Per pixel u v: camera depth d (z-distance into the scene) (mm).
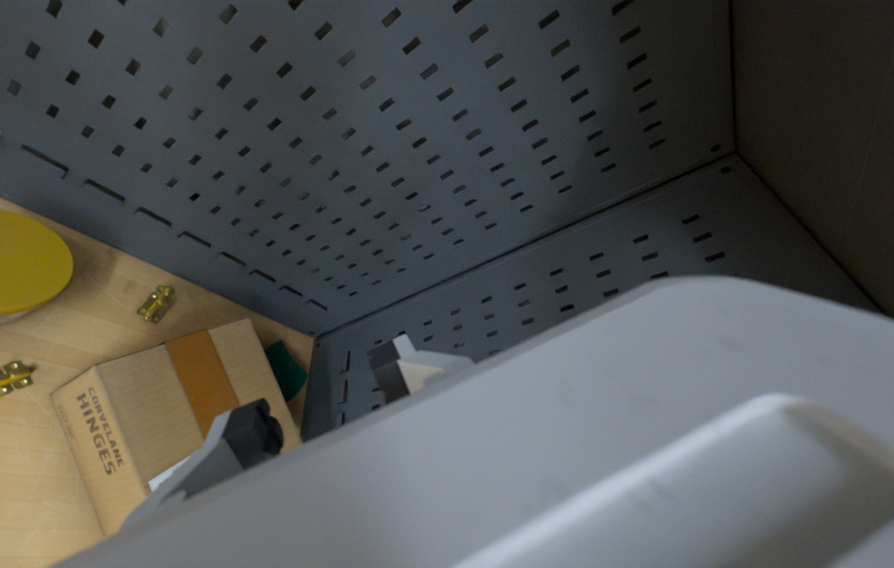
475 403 69
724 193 394
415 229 490
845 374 51
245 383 454
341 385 606
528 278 492
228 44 307
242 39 304
